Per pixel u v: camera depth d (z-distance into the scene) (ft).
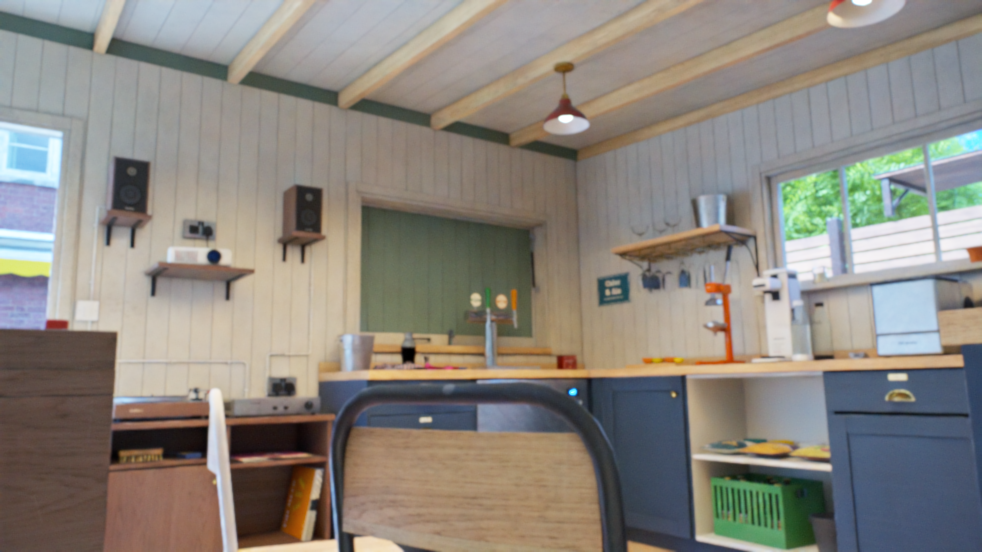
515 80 12.009
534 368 13.257
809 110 11.799
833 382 9.451
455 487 2.348
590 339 15.650
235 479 11.097
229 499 4.550
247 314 11.597
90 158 10.558
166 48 11.356
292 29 10.639
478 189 14.738
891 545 8.726
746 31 10.531
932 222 10.237
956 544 8.154
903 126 10.506
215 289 11.355
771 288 10.833
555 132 11.273
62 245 10.157
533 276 15.572
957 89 9.982
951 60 10.075
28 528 1.994
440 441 2.408
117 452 10.202
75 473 2.078
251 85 12.209
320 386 12.039
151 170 11.037
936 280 8.678
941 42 10.278
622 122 14.667
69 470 2.070
